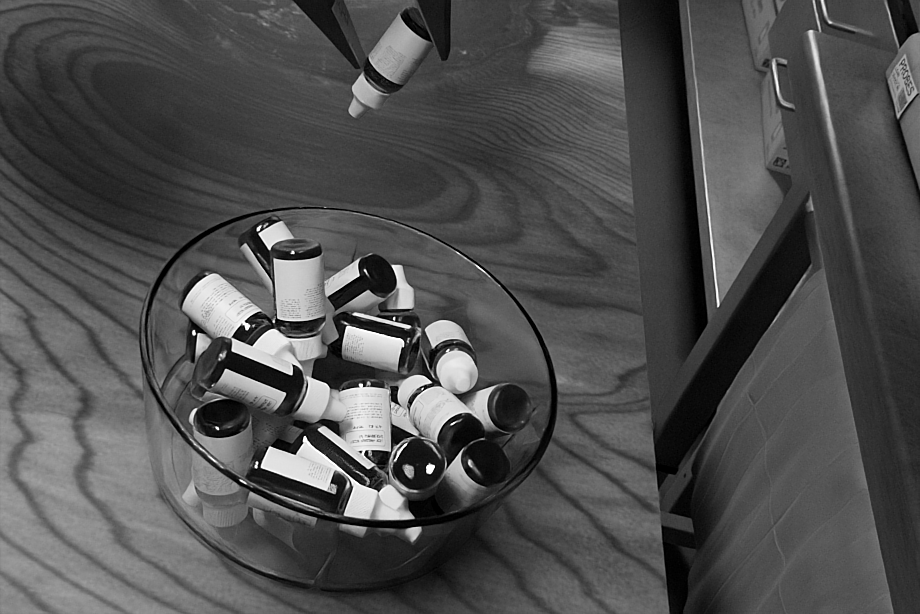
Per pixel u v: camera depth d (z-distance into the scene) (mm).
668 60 2949
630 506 912
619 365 1005
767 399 1276
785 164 2293
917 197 1128
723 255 2100
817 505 1131
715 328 1461
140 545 783
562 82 1246
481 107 1182
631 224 1129
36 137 993
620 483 924
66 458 810
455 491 785
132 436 834
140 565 775
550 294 1038
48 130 1002
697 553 1393
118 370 866
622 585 864
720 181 2237
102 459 817
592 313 1037
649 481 933
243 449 751
